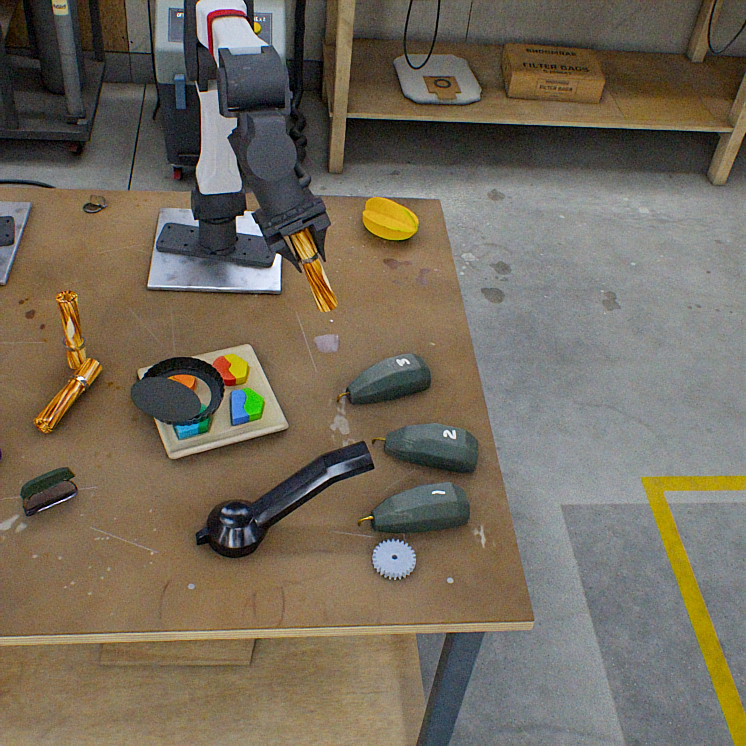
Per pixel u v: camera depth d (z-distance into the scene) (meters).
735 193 3.449
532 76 3.265
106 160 3.229
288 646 1.801
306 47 3.552
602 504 2.385
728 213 3.354
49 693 1.695
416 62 3.375
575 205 3.301
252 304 1.582
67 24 2.901
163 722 1.677
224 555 1.232
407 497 1.273
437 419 1.439
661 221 3.281
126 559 1.219
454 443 1.346
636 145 3.621
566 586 2.205
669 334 2.866
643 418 2.609
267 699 1.724
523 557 2.251
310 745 1.673
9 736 1.635
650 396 2.672
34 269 1.593
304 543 1.261
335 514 1.298
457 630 1.213
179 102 2.911
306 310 1.584
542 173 3.423
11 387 1.405
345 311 1.591
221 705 1.709
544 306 2.904
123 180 3.158
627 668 2.072
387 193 3.246
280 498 1.227
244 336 1.527
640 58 3.627
